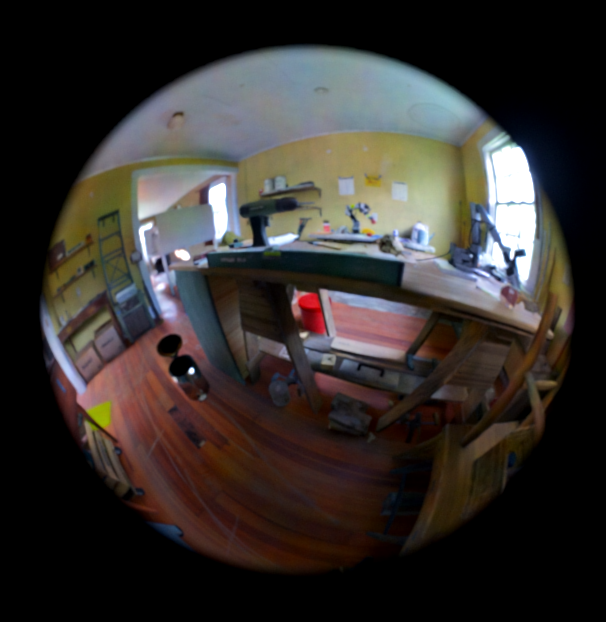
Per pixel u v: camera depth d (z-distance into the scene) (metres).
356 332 1.473
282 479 0.504
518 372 0.112
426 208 1.625
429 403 0.758
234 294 0.830
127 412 0.582
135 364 1.032
